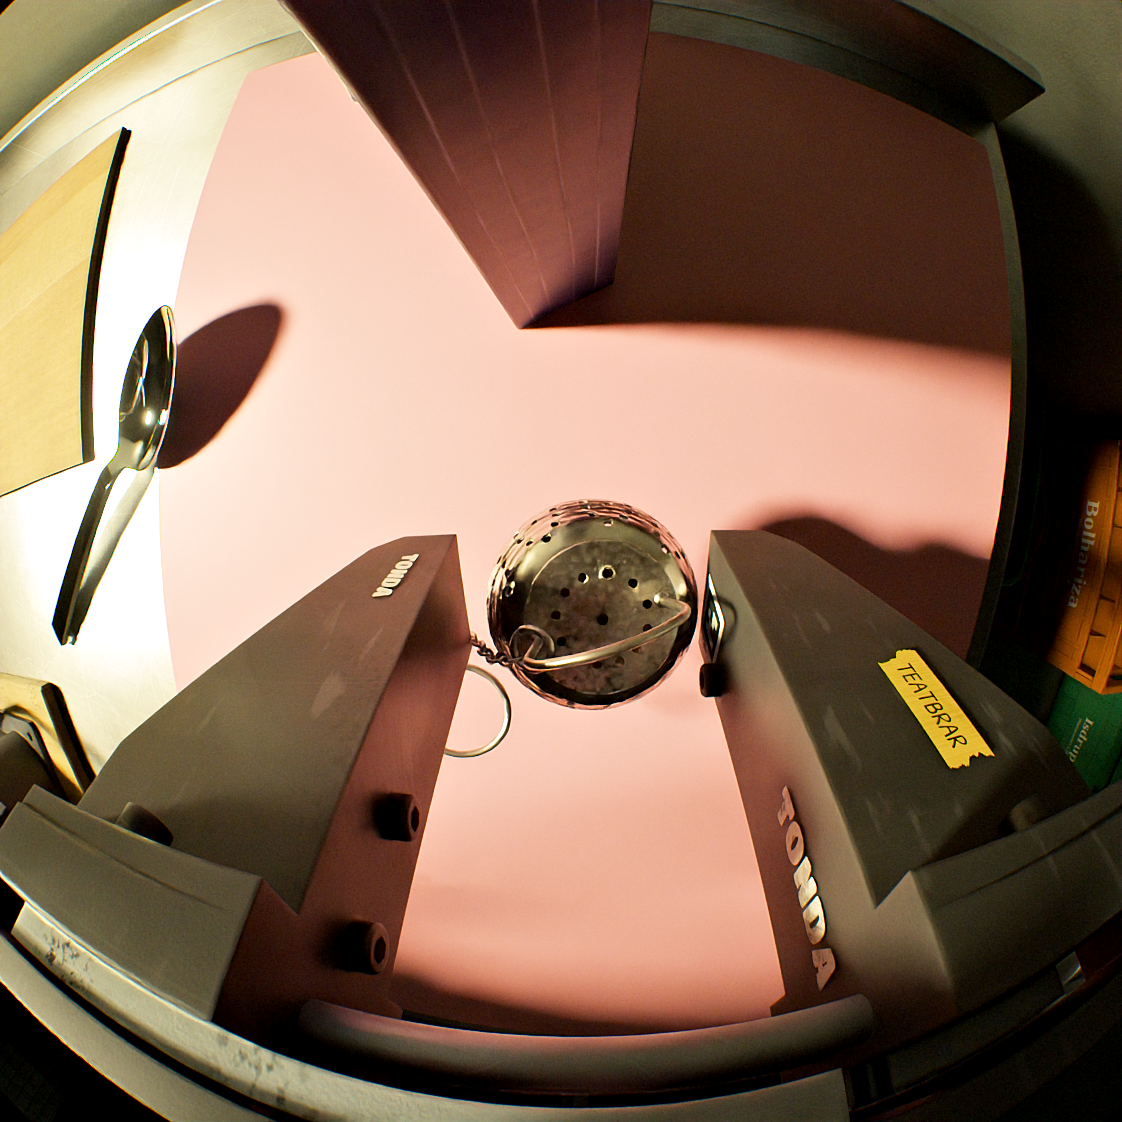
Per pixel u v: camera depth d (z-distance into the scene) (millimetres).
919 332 125
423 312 132
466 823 164
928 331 125
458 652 93
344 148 120
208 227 126
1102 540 512
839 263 123
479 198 57
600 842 164
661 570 88
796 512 138
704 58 109
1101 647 536
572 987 185
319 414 138
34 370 136
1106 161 88
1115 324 234
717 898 169
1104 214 127
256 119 116
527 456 139
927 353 126
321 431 139
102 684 169
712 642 90
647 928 173
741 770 70
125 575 156
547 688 93
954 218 115
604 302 129
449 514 143
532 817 162
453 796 162
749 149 116
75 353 134
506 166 52
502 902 173
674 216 123
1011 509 137
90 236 123
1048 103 83
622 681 89
